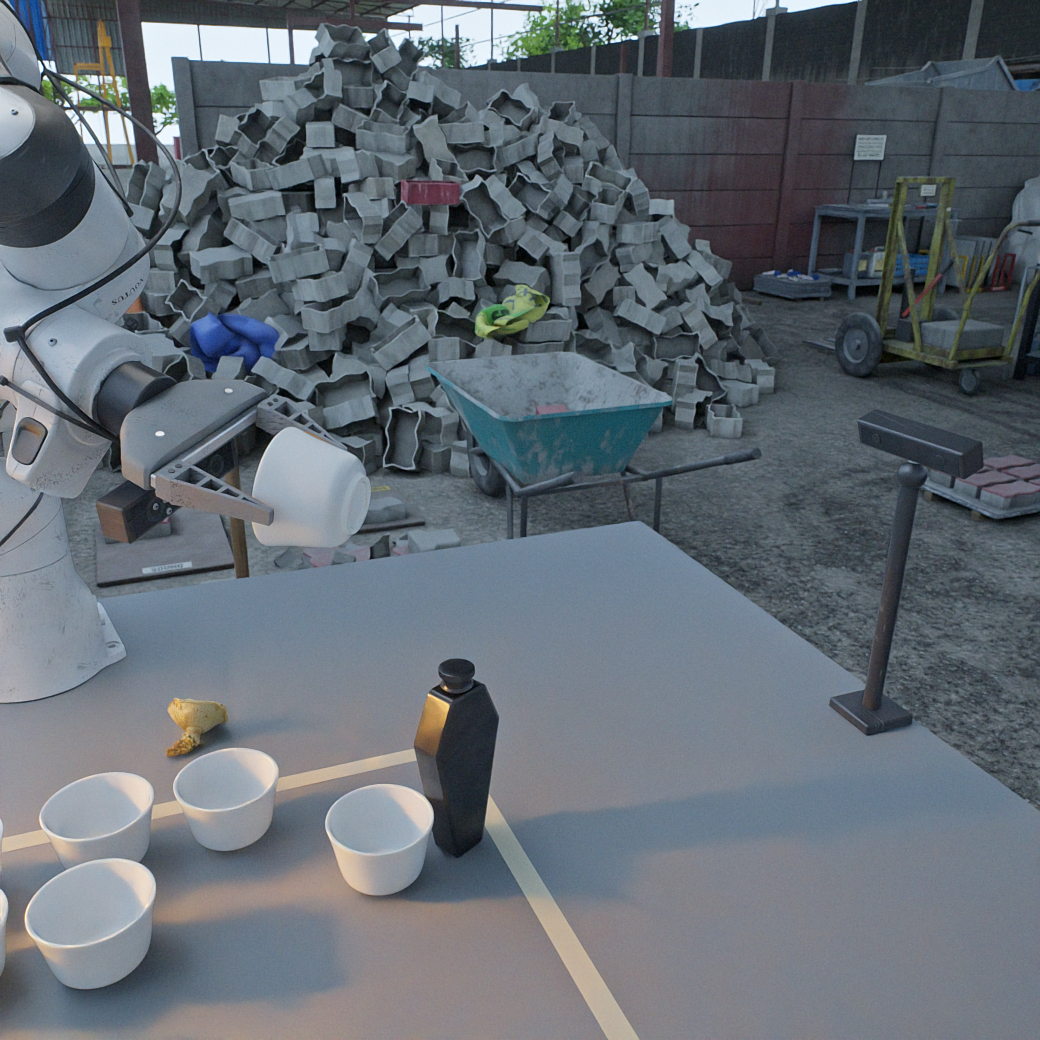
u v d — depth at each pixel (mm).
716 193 8982
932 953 715
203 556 3362
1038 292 5852
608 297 5544
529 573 1330
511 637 1159
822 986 686
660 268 5662
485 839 826
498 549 1406
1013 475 3987
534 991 679
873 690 989
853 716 989
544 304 4660
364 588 1280
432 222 4882
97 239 686
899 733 980
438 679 1068
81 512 3793
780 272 9527
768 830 840
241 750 843
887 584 947
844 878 787
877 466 4432
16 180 615
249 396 702
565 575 1325
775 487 4150
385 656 1114
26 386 656
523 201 5463
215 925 733
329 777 903
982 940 727
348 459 651
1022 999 677
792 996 678
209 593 1262
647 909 753
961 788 898
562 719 997
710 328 5598
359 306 4714
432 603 1241
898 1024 657
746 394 5372
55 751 937
